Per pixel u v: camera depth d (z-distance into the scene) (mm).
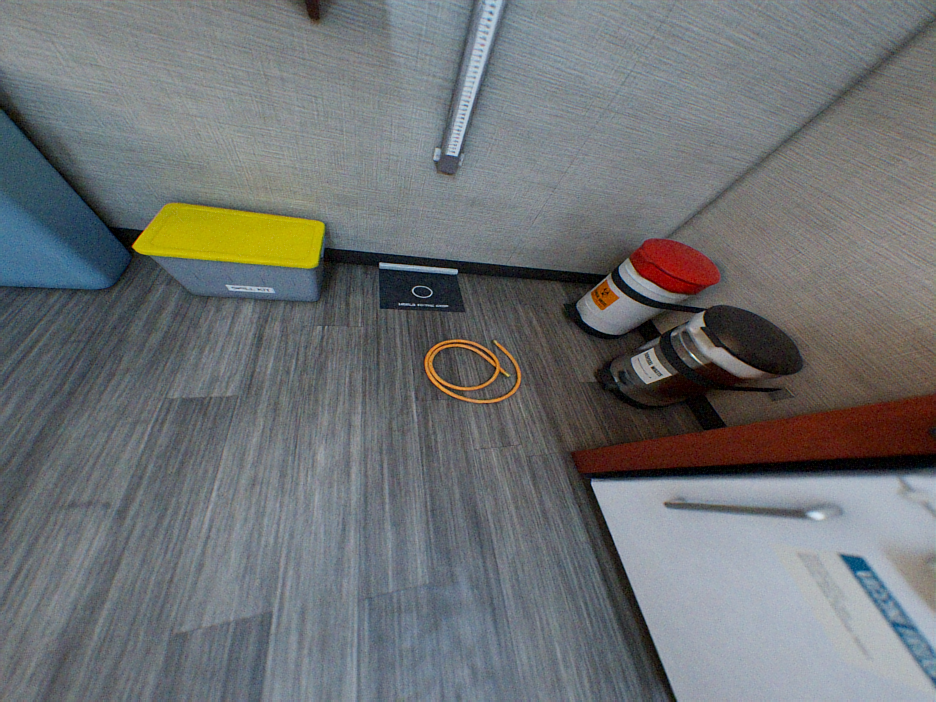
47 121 660
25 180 642
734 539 479
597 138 846
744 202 1026
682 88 753
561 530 790
